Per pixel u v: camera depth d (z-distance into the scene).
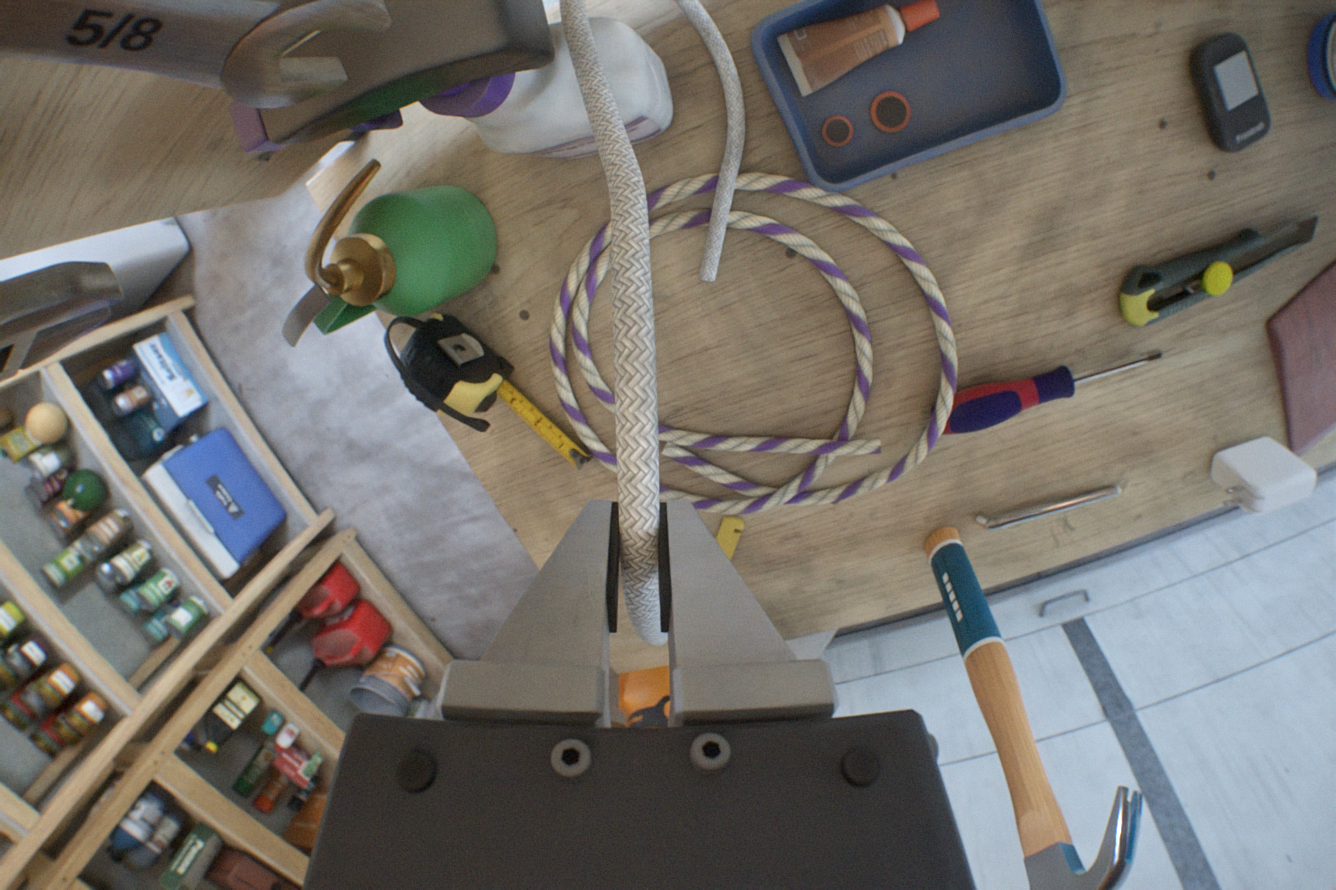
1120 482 0.391
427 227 0.286
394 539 1.774
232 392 1.559
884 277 0.343
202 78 0.070
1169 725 0.981
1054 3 0.242
